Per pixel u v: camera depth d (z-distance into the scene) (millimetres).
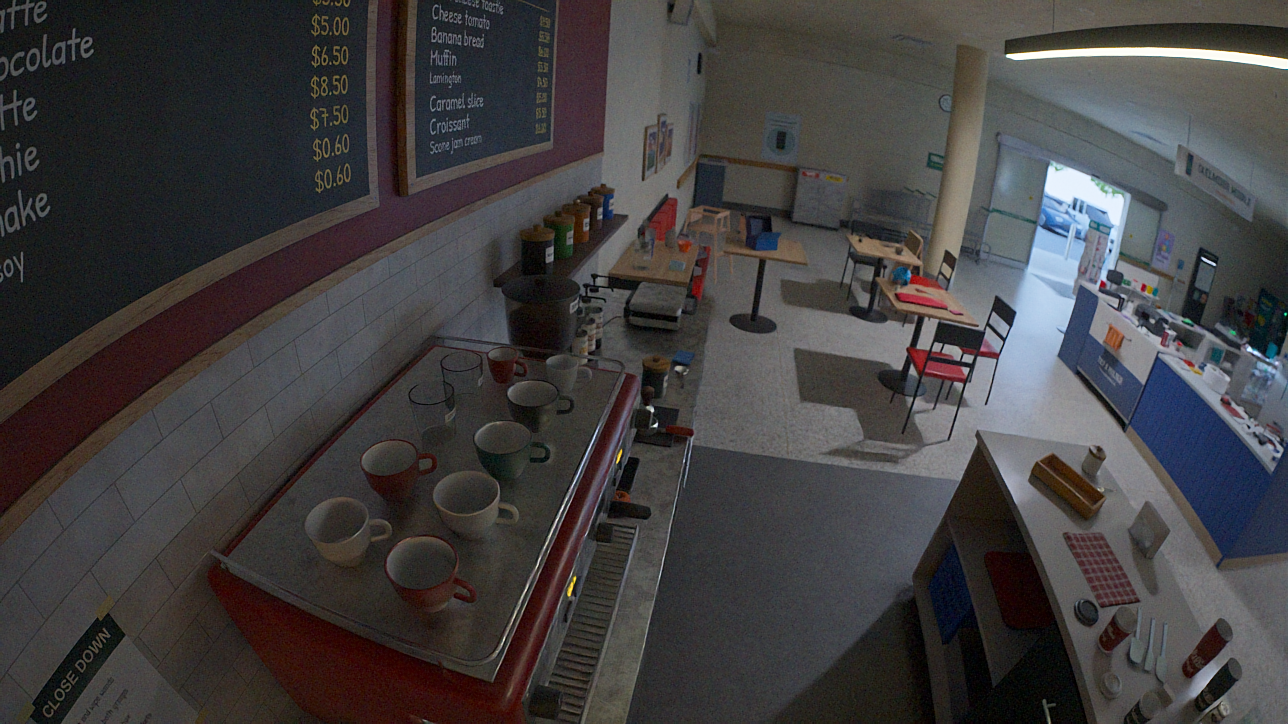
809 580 2330
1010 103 7089
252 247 614
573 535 722
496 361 1010
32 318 283
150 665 449
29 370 285
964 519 1954
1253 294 6492
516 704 503
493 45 1168
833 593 2254
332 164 743
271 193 625
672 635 2065
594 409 986
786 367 4187
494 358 1058
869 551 2483
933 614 1966
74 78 254
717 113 8710
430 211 1129
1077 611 994
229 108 499
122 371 437
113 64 298
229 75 477
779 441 3311
